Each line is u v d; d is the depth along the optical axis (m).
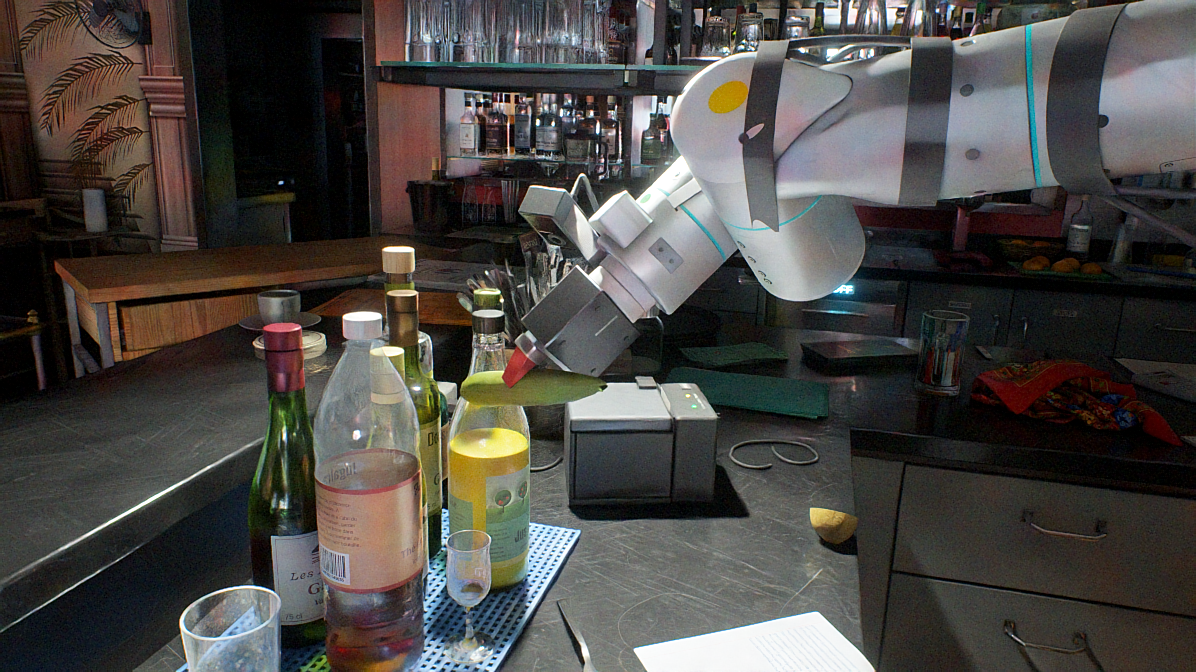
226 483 0.832
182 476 0.785
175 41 4.304
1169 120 0.472
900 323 3.127
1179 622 1.391
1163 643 1.406
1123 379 1.713
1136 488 1.365
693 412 1.095
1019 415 1.510
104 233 4.362
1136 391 1.673
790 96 0.564
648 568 0.956
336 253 2.605
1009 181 0.535
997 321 2.982
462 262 1.877
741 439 1.354
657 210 0.737
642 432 1.080
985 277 2.974
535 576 0.920
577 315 0.730
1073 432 1.433
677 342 1.850
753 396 1.548
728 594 0.909
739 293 3.231
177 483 0.772
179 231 4.570
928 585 1.487
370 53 4.040
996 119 0.510
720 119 0.585
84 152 4.609
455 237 3.472
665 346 1.855
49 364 4.637
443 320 1.383
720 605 0.887
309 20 7.510
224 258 2.462
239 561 0.894
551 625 0.843
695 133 0.590
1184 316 2.857
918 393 1.617
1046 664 1.466
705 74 0.615
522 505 0.872
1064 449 1.354
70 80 4.523
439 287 1.659
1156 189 0.531
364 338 0.679
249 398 1.001
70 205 4.717
